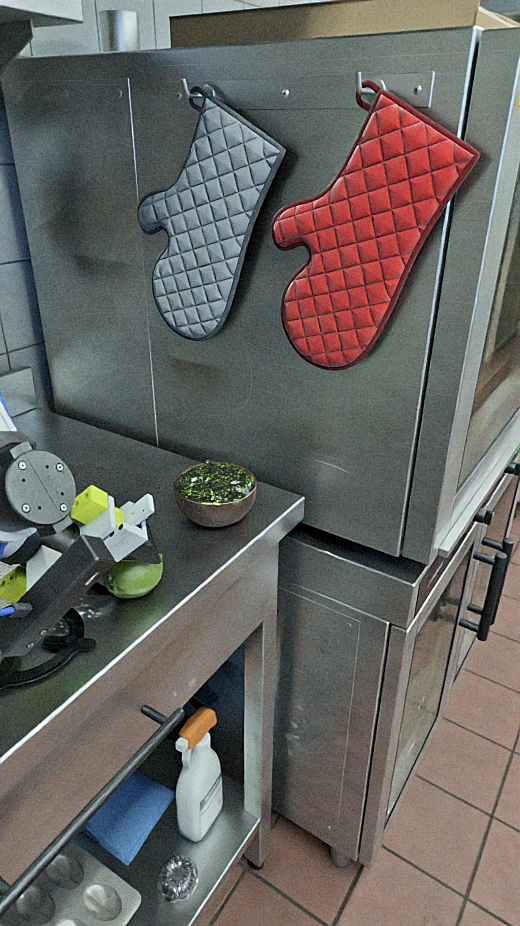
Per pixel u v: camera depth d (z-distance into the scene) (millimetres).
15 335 1112
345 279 713
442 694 1424
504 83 588
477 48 597
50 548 571
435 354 727
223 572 747
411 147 618
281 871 1299
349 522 894
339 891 1268
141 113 817
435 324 724
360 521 882
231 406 931
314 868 1306
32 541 556
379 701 1017
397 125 617
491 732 1606
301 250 767
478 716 1649
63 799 611
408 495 828
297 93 693
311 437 871
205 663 784
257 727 1085
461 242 663
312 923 1218
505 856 1334
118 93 821
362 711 1037
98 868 1074
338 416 832
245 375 893
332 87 670
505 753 1552
